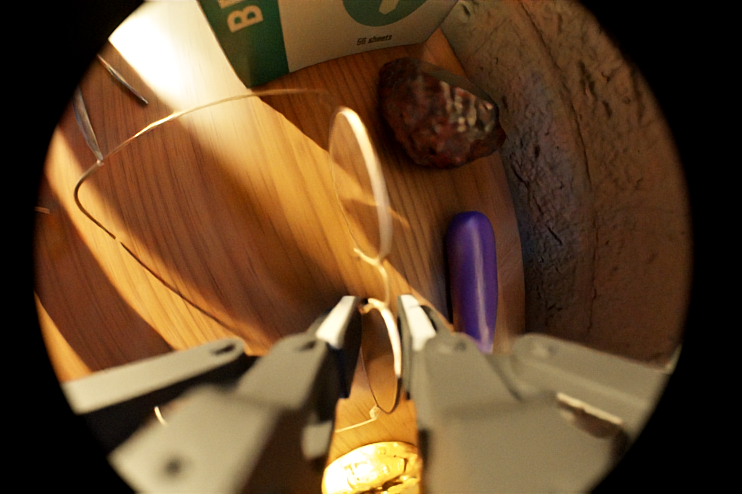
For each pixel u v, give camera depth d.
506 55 0.064
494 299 0.085
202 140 0.061
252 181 0.069
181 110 0.055
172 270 0.065
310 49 0.055
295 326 0.081
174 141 0.057
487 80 0.085
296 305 0.080
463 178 0.091
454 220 0.083
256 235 0.072
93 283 0.051
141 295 0.061
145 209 0.057
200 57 0.051
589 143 0.052
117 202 0.052
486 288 0.081
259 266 0.074
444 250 0.093
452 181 0.089
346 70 0.070
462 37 0.078
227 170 0.066
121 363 0.058
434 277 0.094
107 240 0.052
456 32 0.078
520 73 0.065
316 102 0.070
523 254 0.123
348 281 0.084
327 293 0.083
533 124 0.075
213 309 0.071
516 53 0.059
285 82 0.065
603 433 0.058
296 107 0.068
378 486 0.081
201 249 0.067
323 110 0.071
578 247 0.078
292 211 0.075
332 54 0.063
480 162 0.092
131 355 0.060
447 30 0.082
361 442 0.102
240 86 0.060
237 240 0.071
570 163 0.067
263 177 0.070
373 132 0.077
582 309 0.083
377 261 0.055
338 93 0.071
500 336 0.116
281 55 0.051
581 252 0.077
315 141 0.072
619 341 0.057
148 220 0.059
